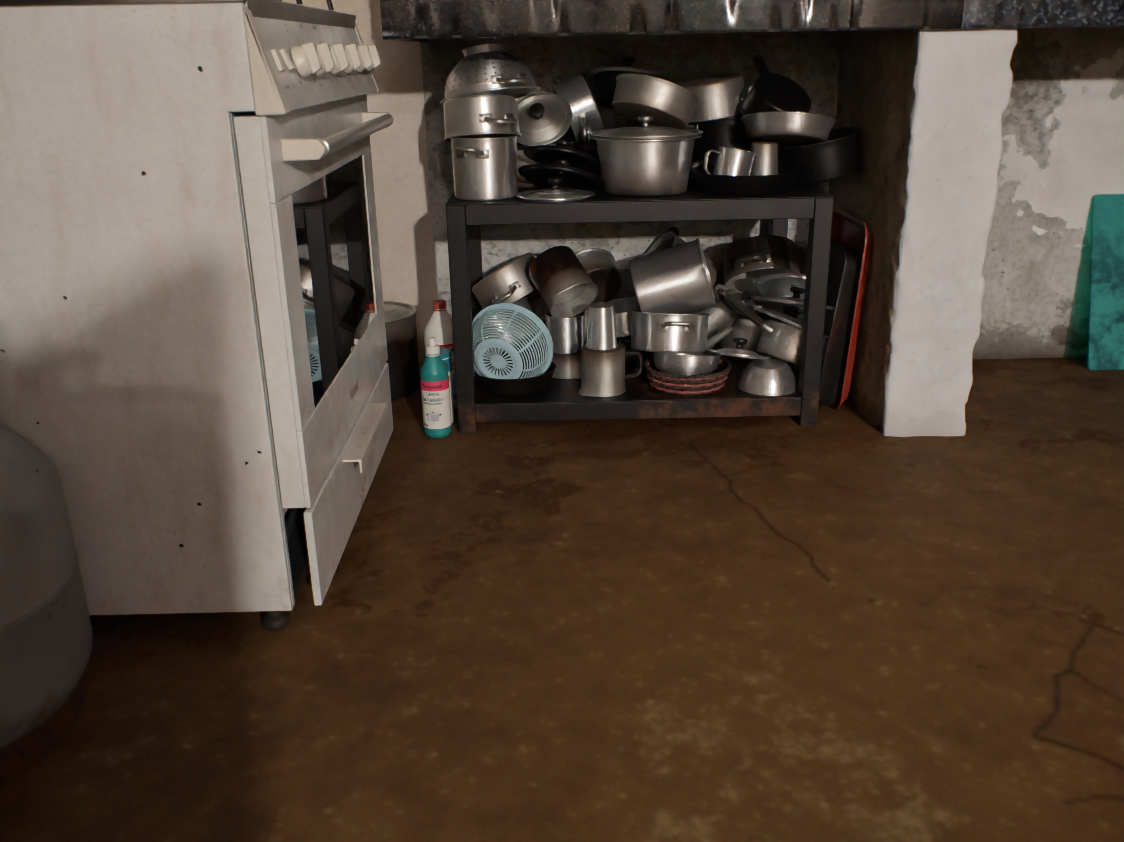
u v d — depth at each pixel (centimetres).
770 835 109.7
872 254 224.2
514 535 178.9
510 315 240.9
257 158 124.3
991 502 188.2
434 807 114.7
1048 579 160.9
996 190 202.7
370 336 189.4
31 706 118.0
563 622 151.3
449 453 216.0
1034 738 124.2
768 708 130.8
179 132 122.9
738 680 136.7
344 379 165.2
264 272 129.2
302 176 140.2
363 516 187.3
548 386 235.6
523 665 140.9
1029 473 200.6
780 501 190.3
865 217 229.1
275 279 129.6
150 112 122.0
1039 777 117.6
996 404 239.2
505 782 118.4
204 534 141.6
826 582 161.2
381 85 247.6
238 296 129.9
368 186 190.8
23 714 117.4
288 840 110.3
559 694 134.4
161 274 128.8
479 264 254.2
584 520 184.1
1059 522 179.9
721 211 211.0
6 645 114.0
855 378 238.4
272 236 127.7
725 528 180.0
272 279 129.6
